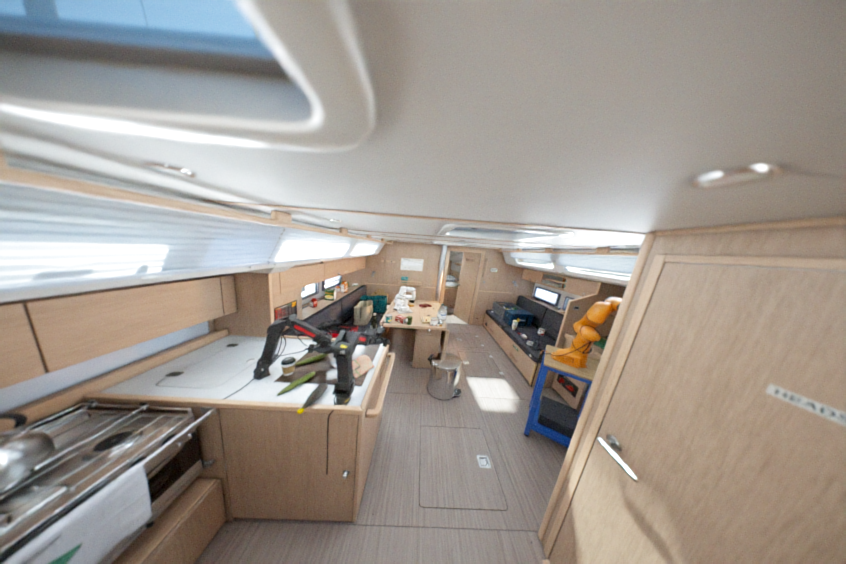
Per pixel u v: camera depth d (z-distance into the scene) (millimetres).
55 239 445
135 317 862
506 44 107
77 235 473
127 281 620
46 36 160
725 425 451
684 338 536
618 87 129
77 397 780
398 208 573
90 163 364
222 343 1276
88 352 748
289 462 879
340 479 904
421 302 3131
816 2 82
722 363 466
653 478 565
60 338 685
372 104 153
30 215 402
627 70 117
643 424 604
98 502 511
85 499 537
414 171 292
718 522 444
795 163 201
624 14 91
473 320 3792
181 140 230
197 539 812
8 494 528
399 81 136
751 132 161
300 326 982
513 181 303
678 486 514
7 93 178
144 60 174
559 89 133
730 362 454
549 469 1293
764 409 404
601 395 750
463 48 111
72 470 589
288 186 423
